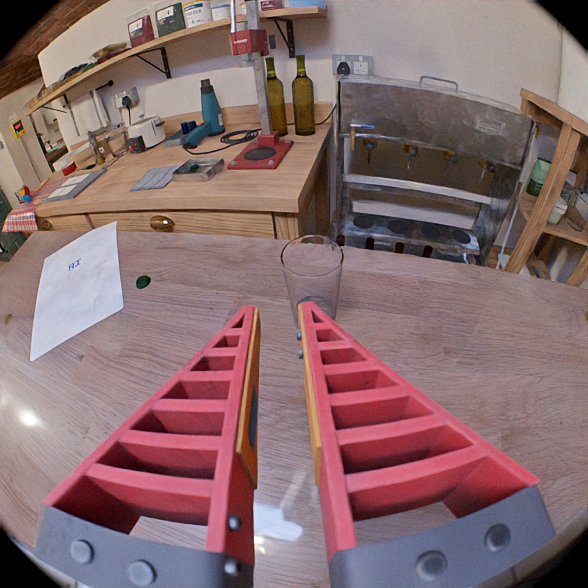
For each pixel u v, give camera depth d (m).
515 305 0.388
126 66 0.906
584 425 0.235
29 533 0.167
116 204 0.766
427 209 1.245
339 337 0.077
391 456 0.050
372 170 1.175
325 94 0.955
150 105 1.083
